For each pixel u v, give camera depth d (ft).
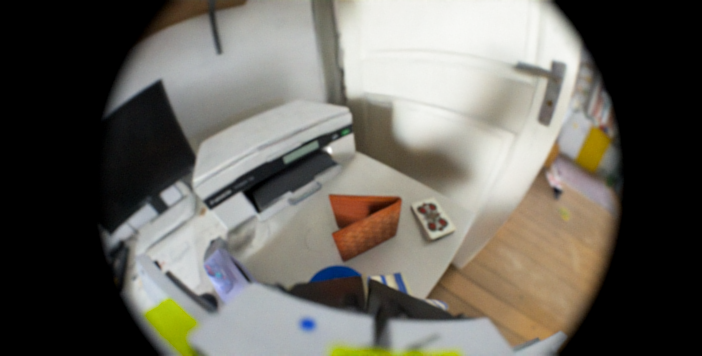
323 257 0.895
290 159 1.164
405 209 1.120
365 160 1.605
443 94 1.574
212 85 1.276
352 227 0.698
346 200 0.855
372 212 0.897
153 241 0.810
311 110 1.399
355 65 2.160
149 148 0.759
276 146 1.043
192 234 0.994
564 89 0.626
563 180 4.078
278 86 1.857
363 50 1.954
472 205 2.019
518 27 0.655
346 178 1.420
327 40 1.899
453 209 1.073
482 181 1.753
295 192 1.162
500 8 0.651
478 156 1.654
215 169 0.807
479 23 0.879
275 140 0.989
